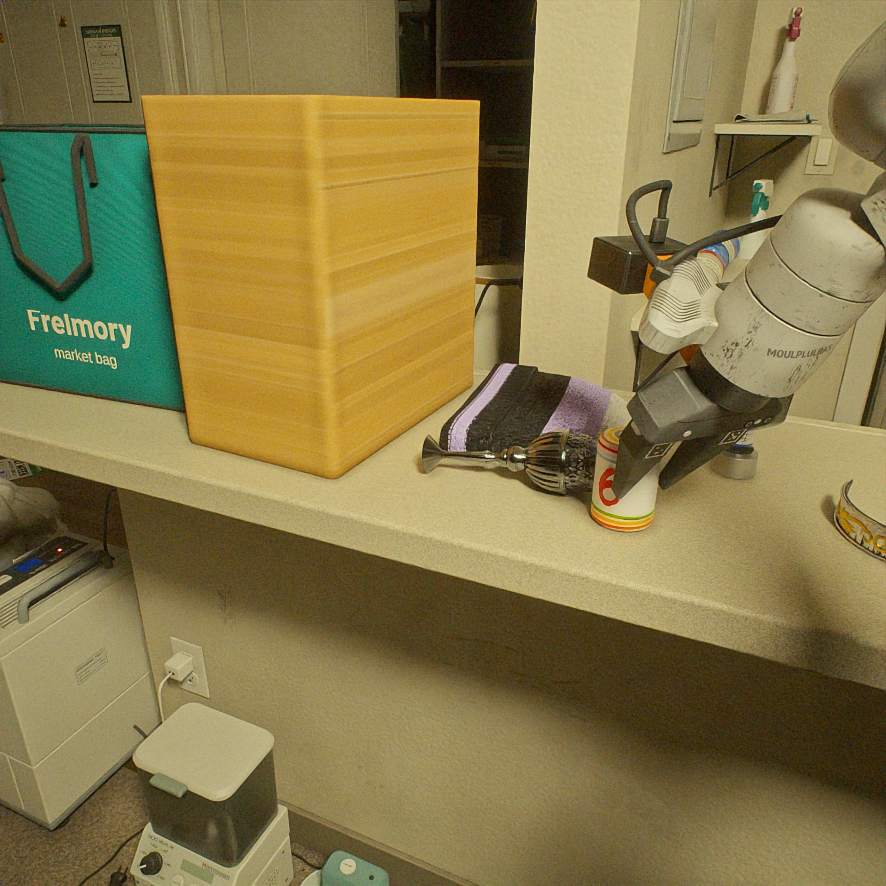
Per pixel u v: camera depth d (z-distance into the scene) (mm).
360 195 648
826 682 828
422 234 758
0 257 864
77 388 904
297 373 675
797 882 945
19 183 812
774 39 1912
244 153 615
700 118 1245
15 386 935
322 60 2475
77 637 1329
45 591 1257
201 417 757
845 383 2126
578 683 975
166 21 2612
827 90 1905
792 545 601
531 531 619
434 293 806
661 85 935
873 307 2027
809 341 428
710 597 536
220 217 651
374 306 703
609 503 612
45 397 900
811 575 563
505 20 2907
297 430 700
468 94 2820
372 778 1228
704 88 1215
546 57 813
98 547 1446
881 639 494
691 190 1369
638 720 956
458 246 835
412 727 1141
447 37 2584
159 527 1219
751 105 1986
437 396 861
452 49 2634
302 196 603
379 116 651
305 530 673
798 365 441
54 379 912
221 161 629
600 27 780
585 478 709
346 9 2379
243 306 676
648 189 523
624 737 976
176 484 723
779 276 416
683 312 459
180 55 2657
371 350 714
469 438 727
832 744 853
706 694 899
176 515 1190
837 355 2123
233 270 666
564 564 575
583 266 880
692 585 550
